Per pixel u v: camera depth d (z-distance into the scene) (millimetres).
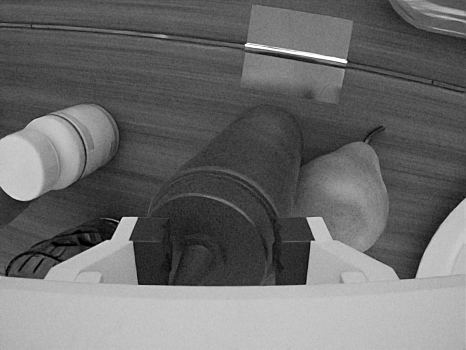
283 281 113
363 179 235
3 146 226
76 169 258
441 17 237
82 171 267
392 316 65
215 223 129
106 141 291
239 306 69
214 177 139
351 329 63
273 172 160
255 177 143
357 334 62
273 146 189
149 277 112
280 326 64
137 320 65
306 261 111
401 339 60
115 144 306
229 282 134
